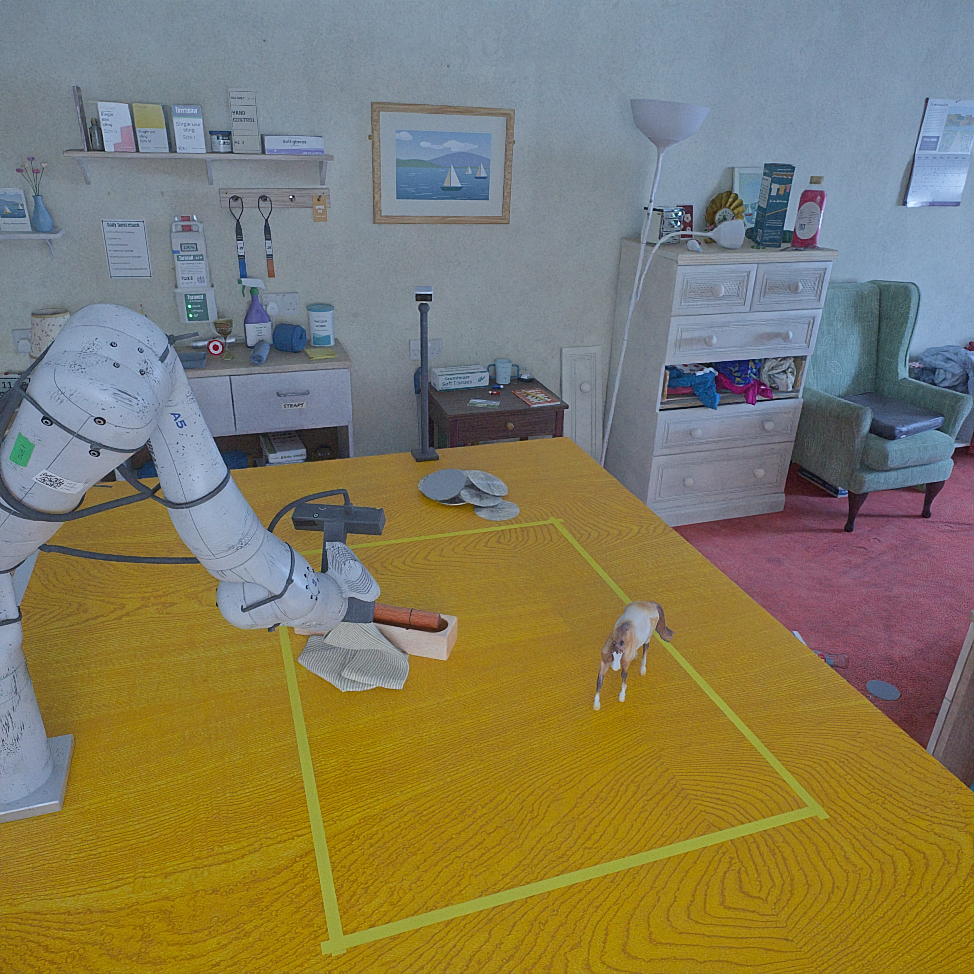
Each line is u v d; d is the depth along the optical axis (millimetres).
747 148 3522
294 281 3145
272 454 3081
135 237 2900
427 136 3068
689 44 3247
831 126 3608
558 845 930
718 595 1437
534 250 3407
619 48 3166
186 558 838
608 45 3147
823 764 1061
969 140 3871
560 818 966
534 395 3303
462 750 1066
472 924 836
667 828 957
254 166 2928
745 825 964
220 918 835
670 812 980
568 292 3539
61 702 1131
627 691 1186
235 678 1189
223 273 3049
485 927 834
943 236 4072
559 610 1378
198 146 2723
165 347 622
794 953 817
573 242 3448
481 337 3497
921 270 4119
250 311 3029
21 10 2530
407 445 3604
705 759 1063
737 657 1270
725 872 903
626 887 882
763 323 3344
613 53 3166
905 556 3445
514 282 3439
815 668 1250
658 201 3493
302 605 827
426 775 1024
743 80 3384
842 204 3800
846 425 3446
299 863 898
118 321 598
